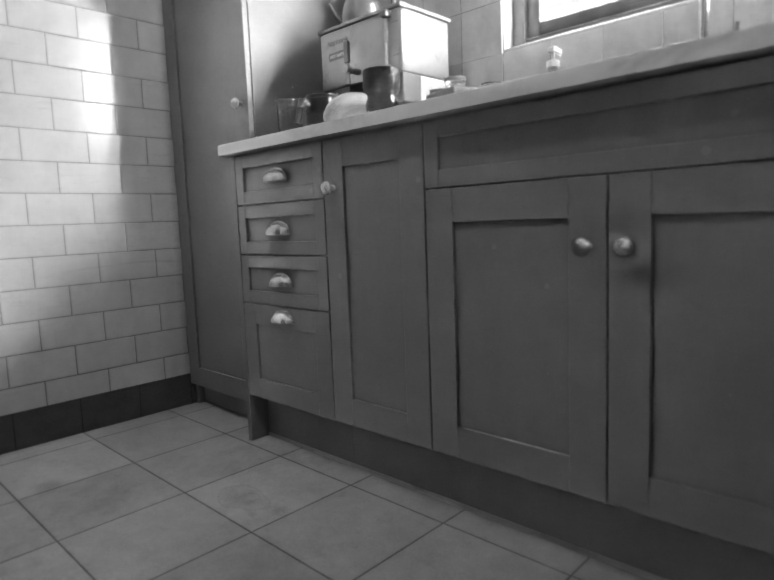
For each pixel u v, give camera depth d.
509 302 1.158
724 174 0.870
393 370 1.399
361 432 1.587
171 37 2.091
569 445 1.092
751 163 0.845
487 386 1.215
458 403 1.270
